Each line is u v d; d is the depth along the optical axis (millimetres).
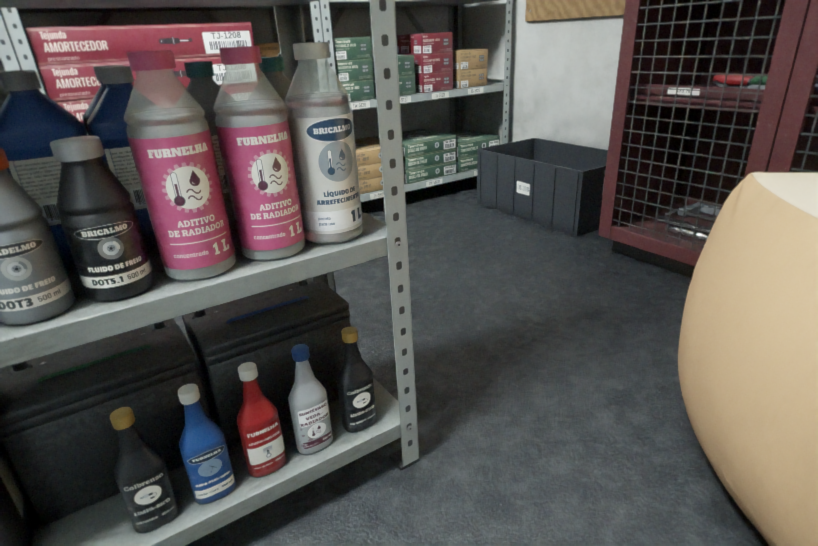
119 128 660
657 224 1718
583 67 2113
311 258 686
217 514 738
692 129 1801
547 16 2172
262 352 828
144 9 1778
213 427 724
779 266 669
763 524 676
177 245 608
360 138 2391
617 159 1586
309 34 2240
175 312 611
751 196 797
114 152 668
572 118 2225
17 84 604
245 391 741
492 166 2174
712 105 1367
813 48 1122
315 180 679
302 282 981
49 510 726
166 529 716
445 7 2555
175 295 604
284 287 990
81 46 1512
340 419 902
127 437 661
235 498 758
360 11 2329
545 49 2247
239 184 633
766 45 1558
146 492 689
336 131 660
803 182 752
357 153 2106
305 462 815
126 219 572
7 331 541
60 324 550
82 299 601
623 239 1645
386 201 718
